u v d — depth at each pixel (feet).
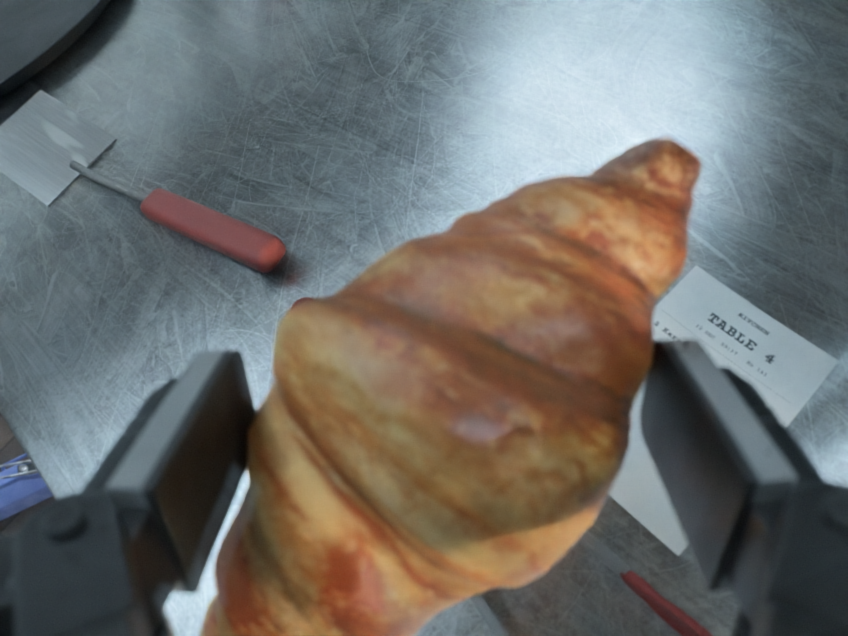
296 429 0.303
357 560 0.292
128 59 1.646
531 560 0.283
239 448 0.332
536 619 0.722
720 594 0.694
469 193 1.112
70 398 1.042
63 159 1.392
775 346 0.843
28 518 0.212
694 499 0.271
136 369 1.047
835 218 0.935
